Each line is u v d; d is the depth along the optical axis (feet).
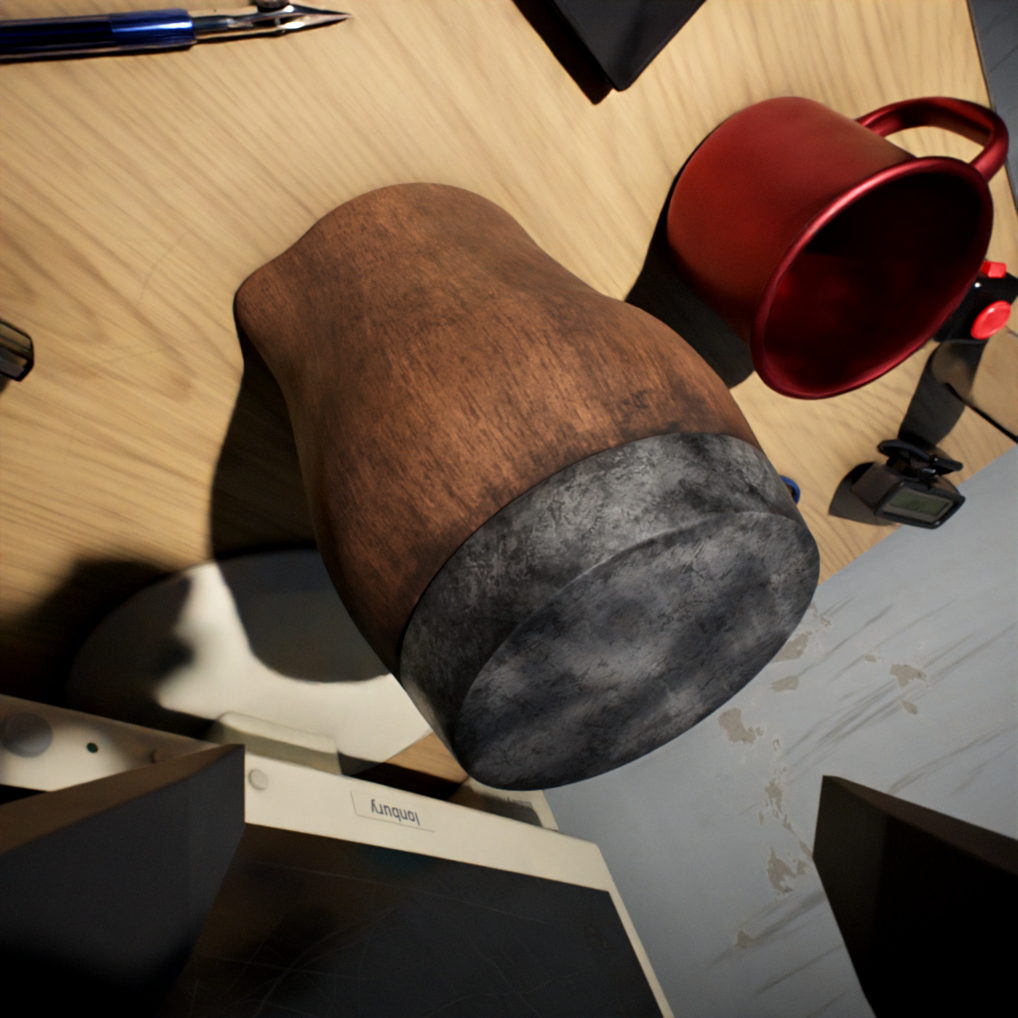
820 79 1.098
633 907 1.995
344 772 1.646
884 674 1.896
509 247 0.876
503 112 0.974
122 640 1.238
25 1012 0.201
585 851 1.640
